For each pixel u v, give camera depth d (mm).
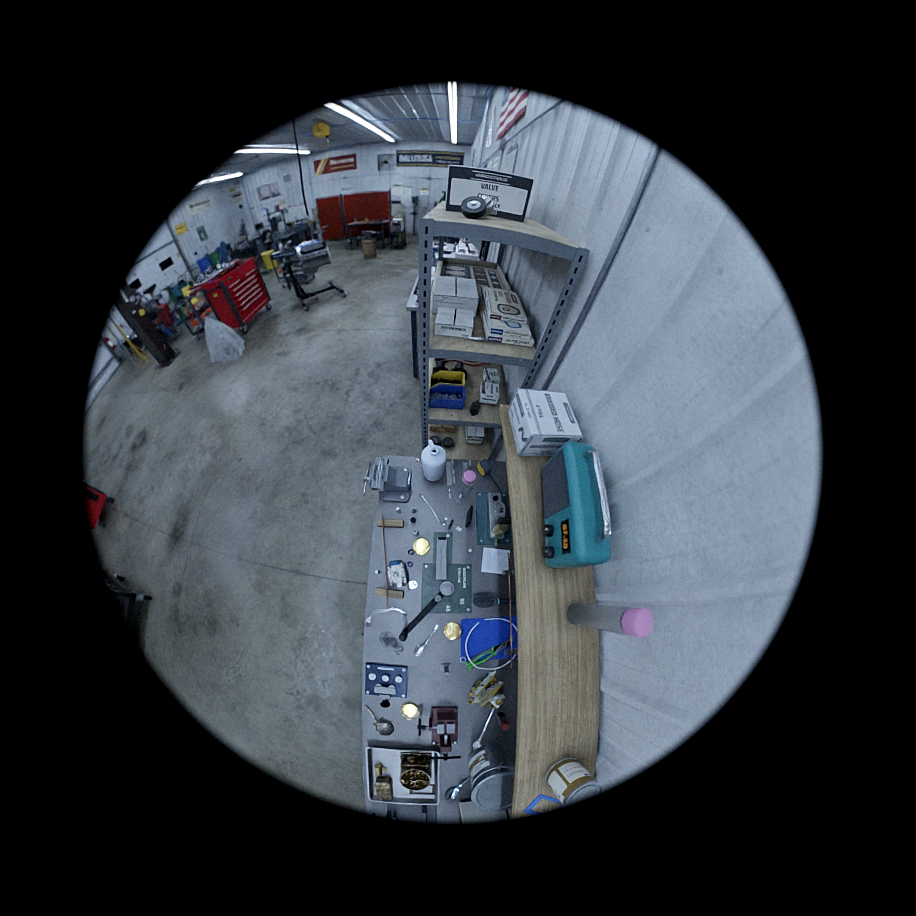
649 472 346
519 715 304
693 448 256
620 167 259
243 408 2244
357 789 652
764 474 148
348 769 752
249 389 2401
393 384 2585
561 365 688
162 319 2964
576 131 325
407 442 2213
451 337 851
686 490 276
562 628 401
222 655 1019
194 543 1422
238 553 1487
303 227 4949
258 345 2879
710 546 215
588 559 342
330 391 2463
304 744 803
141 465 1641
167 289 2509
